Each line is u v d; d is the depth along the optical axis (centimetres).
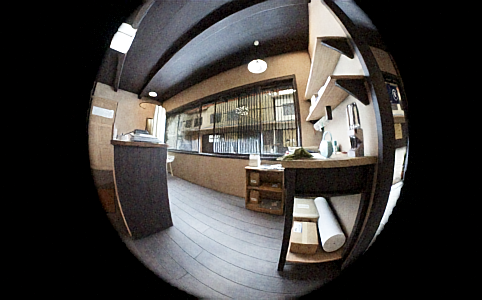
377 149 30.2
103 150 130.5
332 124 94.7
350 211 46.2
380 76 26.0
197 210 119.8
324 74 80.5
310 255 40.8
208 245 66.0
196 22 99.9
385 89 24.9
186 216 102.3
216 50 156.9
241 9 82.9
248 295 21.5
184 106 263.8
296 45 141.7
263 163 159.2
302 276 30.8
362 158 34.3
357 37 30.8
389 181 20.5
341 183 41.4
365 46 28.9
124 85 178.7
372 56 27.3
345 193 37.2
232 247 67.1
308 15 85.8
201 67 196.2
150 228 56.0
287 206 47.8
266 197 149.9
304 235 53.6
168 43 120.7
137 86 207.4
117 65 102.8
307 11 80.4
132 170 56.4
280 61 163.6
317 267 34.0
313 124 132.2
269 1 71.2
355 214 39.0
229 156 185.3
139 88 220.0
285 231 45.9
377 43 66.4
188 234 74.1
